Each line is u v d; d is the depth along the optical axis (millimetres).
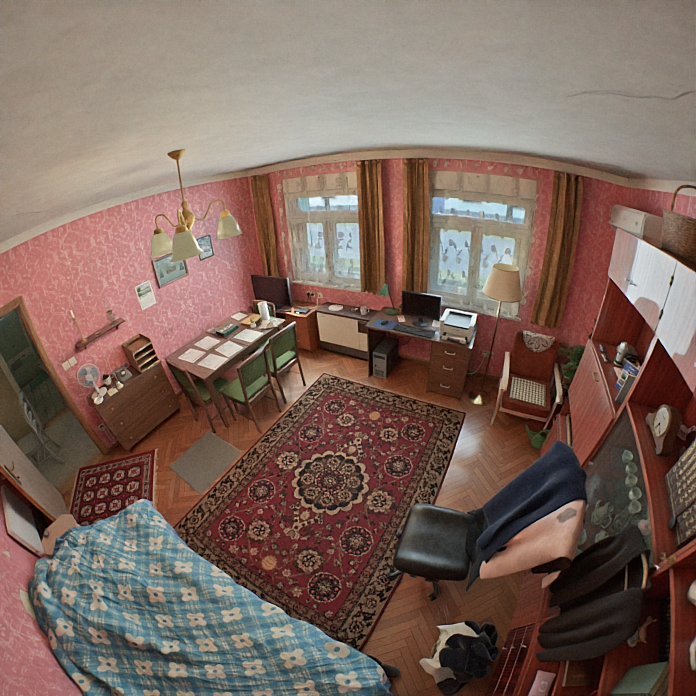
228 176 3432
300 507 2245
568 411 2093
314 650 982
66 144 448
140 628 873
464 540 1475
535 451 2481
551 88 468
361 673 877
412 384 3559
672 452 706
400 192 2929
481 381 3491
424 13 260
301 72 528
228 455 2734
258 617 1131
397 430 2942
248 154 1985
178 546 1487
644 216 1213
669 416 708
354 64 502
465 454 2599
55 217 1629
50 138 356
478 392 3279
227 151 1616
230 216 1561
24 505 1334
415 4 236
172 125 722
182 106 576
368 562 1803
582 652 410
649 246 890
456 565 1333
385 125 1337
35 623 485
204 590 1225
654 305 851
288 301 4071
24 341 4051
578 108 544
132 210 2427
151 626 937
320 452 2760
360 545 1931
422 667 1074
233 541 1941
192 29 233
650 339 1318
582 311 2525
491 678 869
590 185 1893
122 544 1374
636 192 1502
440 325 2956
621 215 1574
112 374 2539
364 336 3790
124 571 1144
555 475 1029
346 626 1380
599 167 1597
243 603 1213
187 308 3466
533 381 2795
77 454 2549
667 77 165
